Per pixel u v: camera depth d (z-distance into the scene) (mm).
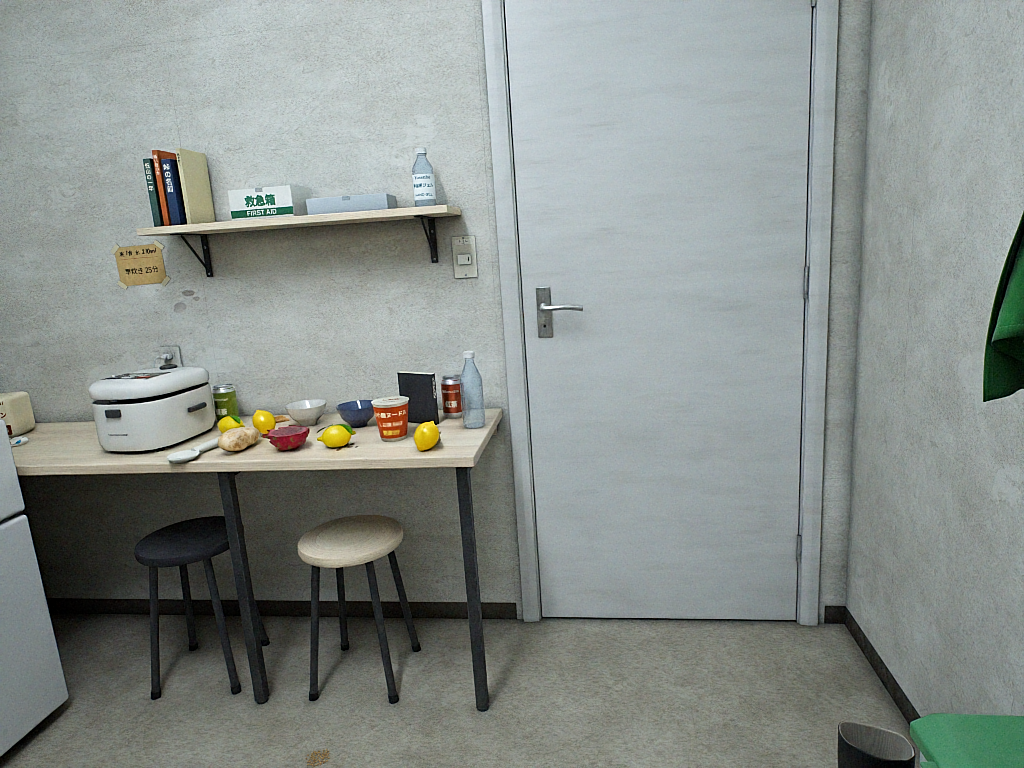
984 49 1189
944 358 1368
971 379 1270
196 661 2041
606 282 1892
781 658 1871
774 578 2017
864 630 1860
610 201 1844
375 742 1651
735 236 1821
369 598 2212
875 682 1748
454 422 1873
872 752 1159
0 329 2173
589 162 1829
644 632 2038
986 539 1240
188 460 1655
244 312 2051
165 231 1836
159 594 2316
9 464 1678
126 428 1728
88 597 2358
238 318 2058
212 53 1895
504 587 2139
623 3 1734
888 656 1703
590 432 1993
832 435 1901
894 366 1605
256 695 1818
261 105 1909
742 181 1789
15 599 1681
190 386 1847
